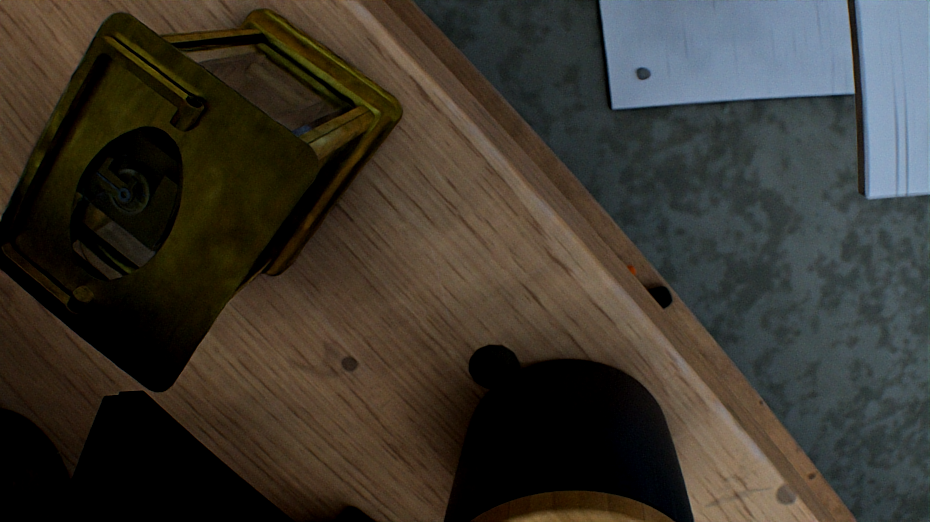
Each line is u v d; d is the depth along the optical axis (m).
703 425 0.296
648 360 0.290
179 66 0.168
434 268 0.286
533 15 1.106
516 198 0.275
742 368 1.246
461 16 1.116
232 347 0.305
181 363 0.193
